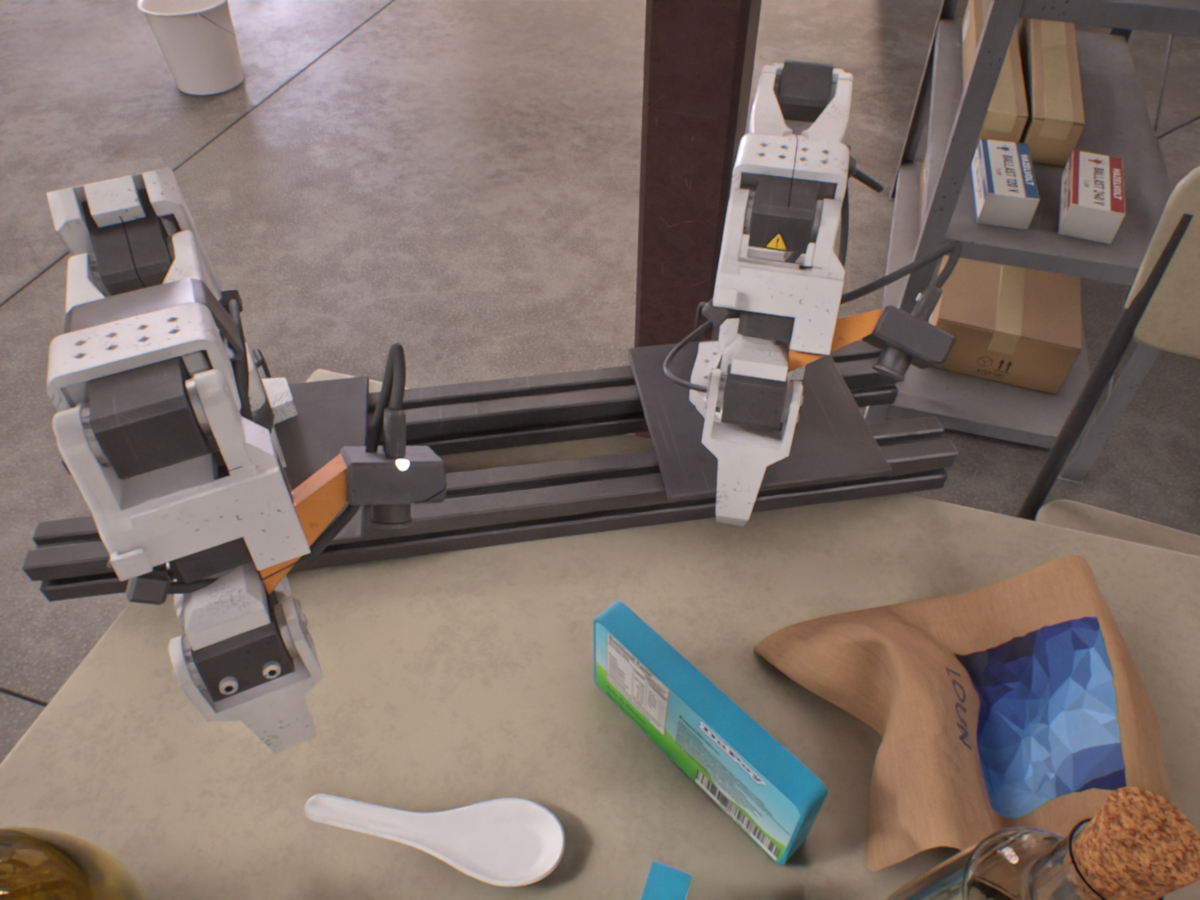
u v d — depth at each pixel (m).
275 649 0.302
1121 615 0.570
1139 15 1.090
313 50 3.050
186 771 0.496
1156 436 1.729
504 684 0.535
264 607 0.297
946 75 1.805
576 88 2.836
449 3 3.367
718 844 0.469
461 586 0.585
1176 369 1.871
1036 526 0.622
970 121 1.238
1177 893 0.452
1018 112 1.500
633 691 0.491
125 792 0.487
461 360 1.885
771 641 0.548
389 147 2.554
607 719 0.519
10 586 1.472
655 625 0.564
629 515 0.608
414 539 0.592
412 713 0.521
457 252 2.174
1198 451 1.700
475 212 2.305
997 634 0.538
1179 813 0.247
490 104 2.753
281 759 0.501
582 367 1.870
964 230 1.393
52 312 2.001
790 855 0.454
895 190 2.373
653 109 0.881
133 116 2.694
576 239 2.216
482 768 0.498
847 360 0.697
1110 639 0.485
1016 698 0.513
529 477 0.600
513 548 0.608
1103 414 1.519
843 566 0.597
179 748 0.506
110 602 1.451
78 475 0.270
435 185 2.402
